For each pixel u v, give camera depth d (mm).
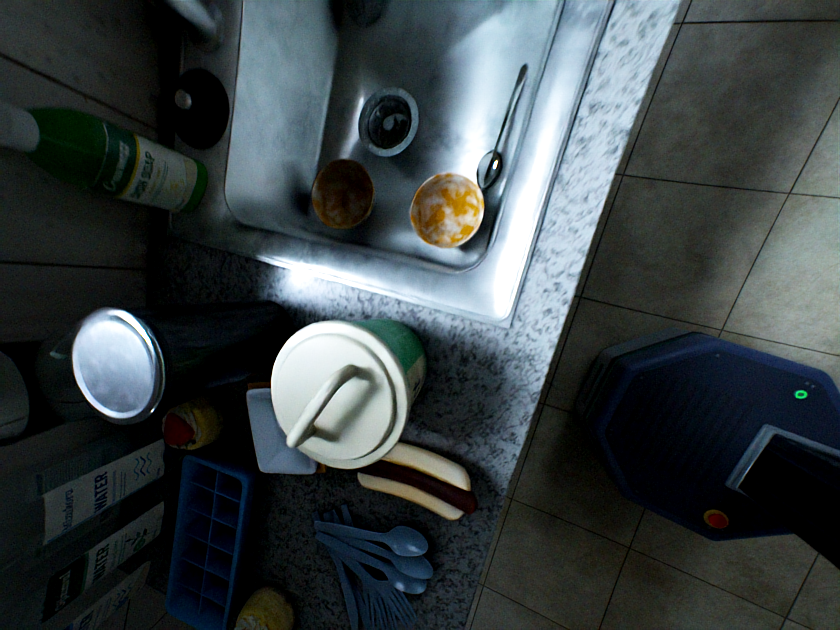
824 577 1022
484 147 525
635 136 1013
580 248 341
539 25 487
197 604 532
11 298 378
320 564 479
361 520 452
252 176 485
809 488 688
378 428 273
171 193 416
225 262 466
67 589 417
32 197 371
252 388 433
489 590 1310
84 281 432
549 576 1238
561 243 346
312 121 567
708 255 997
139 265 488
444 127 538
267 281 450
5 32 331
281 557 498
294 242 429
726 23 938
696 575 1107
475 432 394
